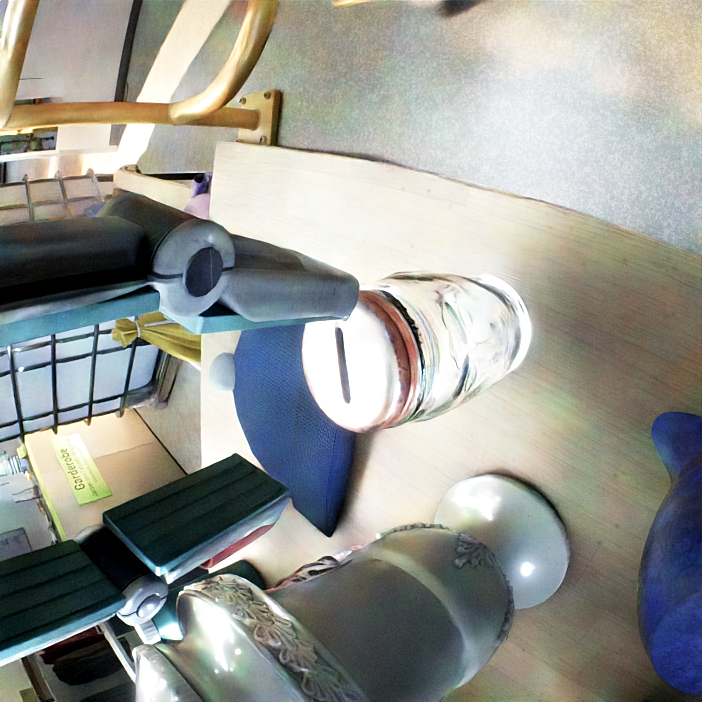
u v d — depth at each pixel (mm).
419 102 1204
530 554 287
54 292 56
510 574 289
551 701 302
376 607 201
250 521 137
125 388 2395
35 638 71
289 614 168
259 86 1671
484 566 238
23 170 7270
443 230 310
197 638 177
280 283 102
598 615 269
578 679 283
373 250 356
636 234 222
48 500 2306
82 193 2273
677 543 138
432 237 317
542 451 287
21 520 3324
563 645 291
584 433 265
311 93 1484
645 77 772
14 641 67
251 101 1672
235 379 494
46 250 57
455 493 331
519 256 275
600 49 822
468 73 1078
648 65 756
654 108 782
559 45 887
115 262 69
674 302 213
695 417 211
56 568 92
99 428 3036
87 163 3518
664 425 223
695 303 205
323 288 117
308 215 399
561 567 277
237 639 158
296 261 113
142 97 2499
